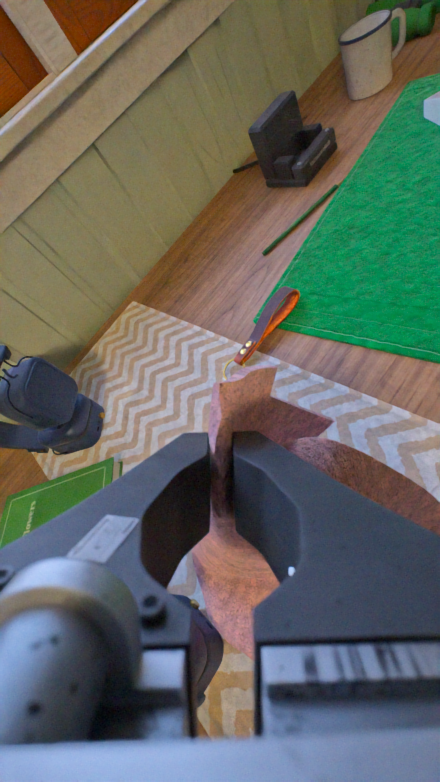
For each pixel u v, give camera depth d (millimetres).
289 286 451
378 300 375
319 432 234
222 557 176
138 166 595
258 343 412
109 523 64
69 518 66
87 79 486
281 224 538
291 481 79
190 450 100
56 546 58
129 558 55
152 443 422
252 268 514
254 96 701
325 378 358
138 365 516
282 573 79
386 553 54
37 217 521
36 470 501
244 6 626
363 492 174
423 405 301
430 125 489
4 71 487
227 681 261
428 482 268
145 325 563
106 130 541
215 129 669
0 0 452
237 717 247
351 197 488
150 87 562
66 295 592
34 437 492
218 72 631
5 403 372
